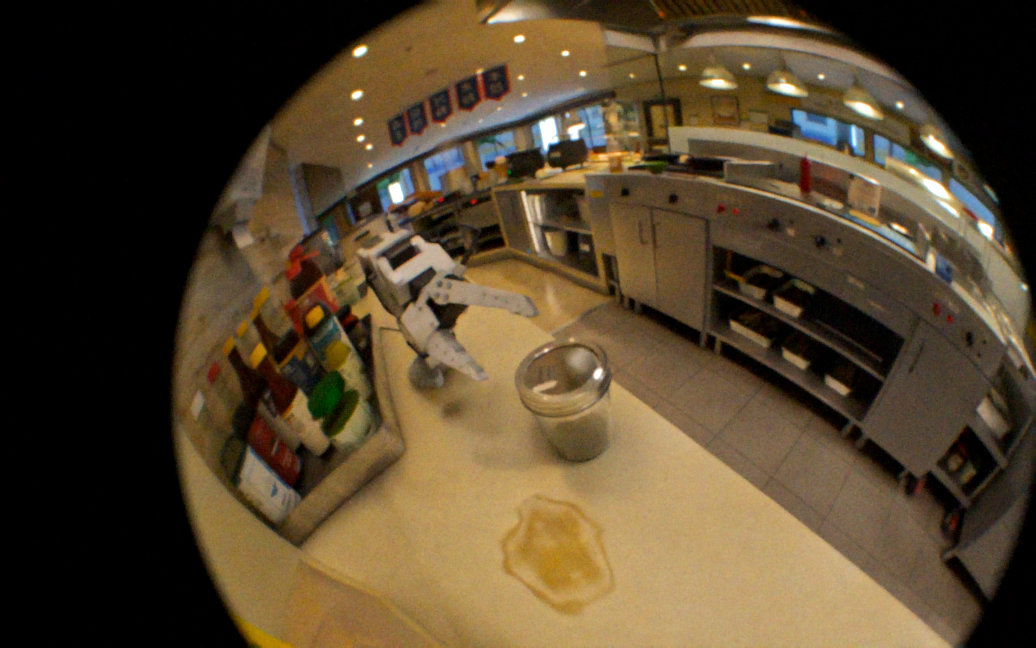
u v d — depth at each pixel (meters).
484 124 7.099
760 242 0.945
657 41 0.880
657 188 1.136
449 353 0.243
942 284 0.412
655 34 0.824
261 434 0.212
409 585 0.207
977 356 0.358
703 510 0.236
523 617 0.191
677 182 1.040
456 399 0.363
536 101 5.604
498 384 0.370
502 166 2.390
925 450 0.686
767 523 0.216
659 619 0.181
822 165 0.904
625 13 0.593
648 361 1.632
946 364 0.506
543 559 0.224
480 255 2.961
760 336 1.313
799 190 0.946
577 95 5.820
